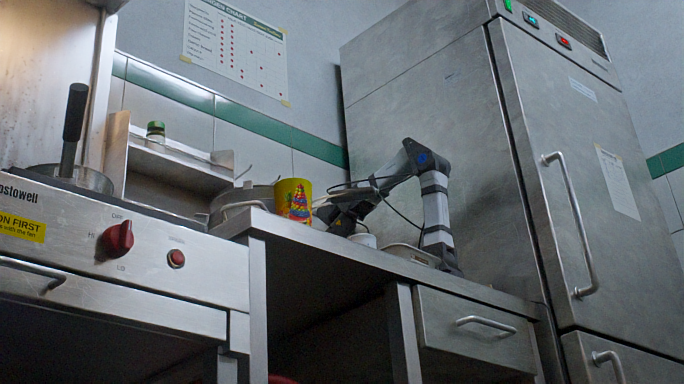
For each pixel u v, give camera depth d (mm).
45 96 2131
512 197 2259
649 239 2505
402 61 2796
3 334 1252
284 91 2813
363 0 3463
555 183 2270
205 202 2327
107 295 1239
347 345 1848
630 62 3313
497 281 2187
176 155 2339
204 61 2616
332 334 1893
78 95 1401
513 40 2543
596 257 2221
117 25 2440
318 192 2670
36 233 1207
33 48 2179
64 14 2308
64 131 1462
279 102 2770
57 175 1516
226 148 2486
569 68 2736
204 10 2737
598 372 1950
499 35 2533
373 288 1828
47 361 1354
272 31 2932
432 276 1820
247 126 2596
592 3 3563
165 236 1361
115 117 2211
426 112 2620
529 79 2484
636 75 3270
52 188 1262
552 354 1996
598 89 2818
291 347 1971
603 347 2020
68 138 1470
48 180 1367
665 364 2190
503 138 2361
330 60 3089
